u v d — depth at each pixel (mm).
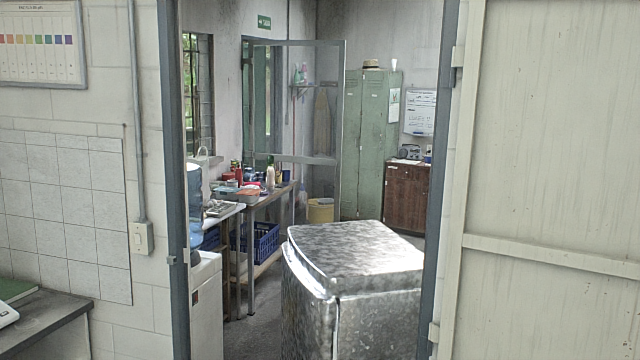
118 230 1851
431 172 1493
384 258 2267
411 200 5433
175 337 1884
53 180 1900
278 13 4993
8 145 1935
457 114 1390
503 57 1266
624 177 1187
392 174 5493
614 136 1181
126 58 1691
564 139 1234
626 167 1181
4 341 1646
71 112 1812
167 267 1823
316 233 2582
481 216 1370
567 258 1257
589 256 1232
